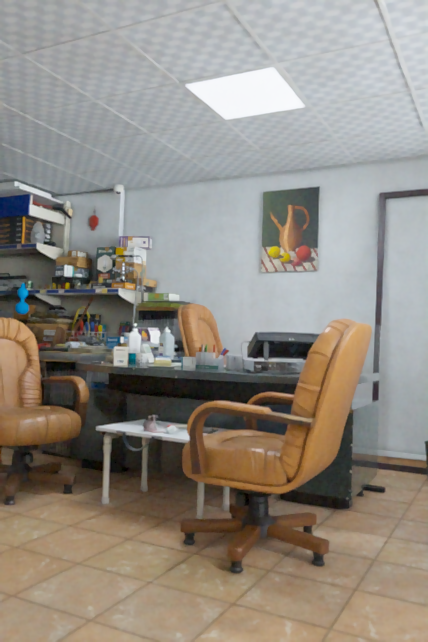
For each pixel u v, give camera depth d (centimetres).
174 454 338.5
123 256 517.0
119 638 169.4
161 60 302.0
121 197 557.4
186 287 524.6
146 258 546.3
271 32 271.4
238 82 323.7
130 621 179.9
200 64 304.9
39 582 206.4
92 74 320.5
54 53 298.3
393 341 439.3
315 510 309.1
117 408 378.3
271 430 318.9
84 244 573.2
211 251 515.0
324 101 345.3
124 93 343.5
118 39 282.3
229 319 503.1
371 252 450.7
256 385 334.3
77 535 257.0
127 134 412.0
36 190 562.9
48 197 562.6
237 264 502.6
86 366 356.1
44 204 589.7
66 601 192.1
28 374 361.4
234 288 502.6
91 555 233.8
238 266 502.1
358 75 311.0
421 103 343.6
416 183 438.3
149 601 194.2
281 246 482.8
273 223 487.3
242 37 276.6
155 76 320.3
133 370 328.8
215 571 221.7
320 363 216.8
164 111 368.6
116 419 378.1
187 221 528.1
